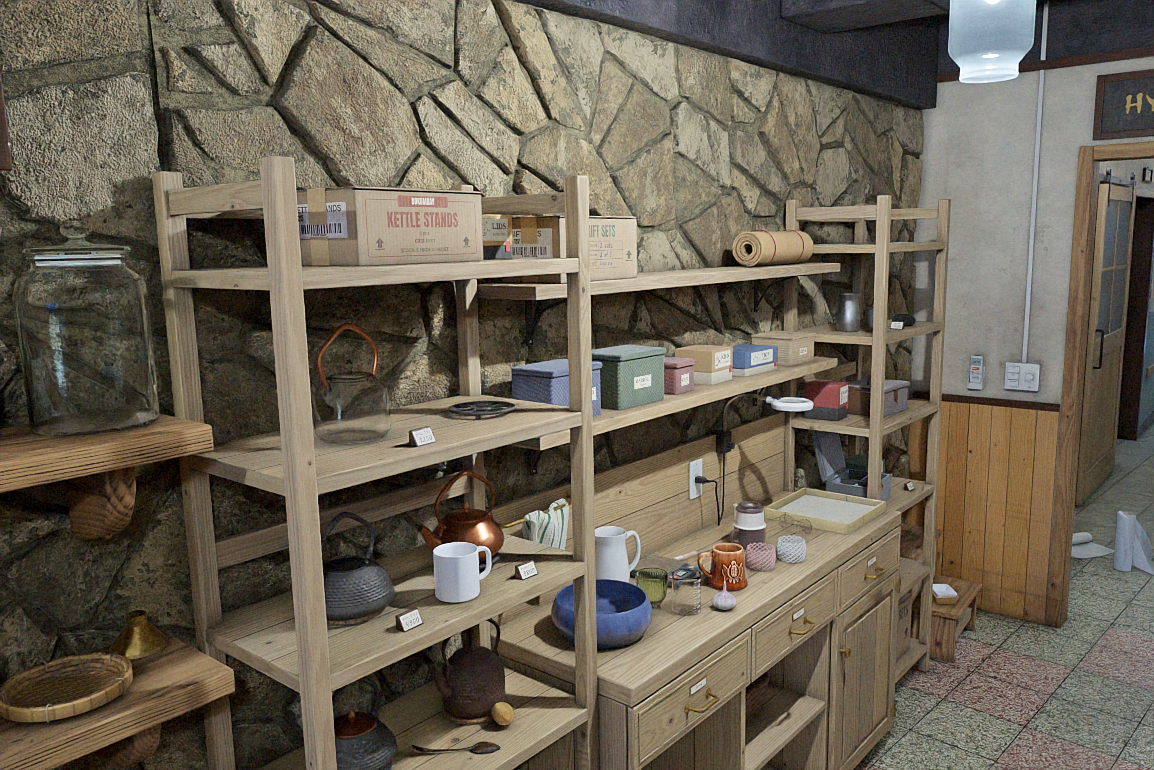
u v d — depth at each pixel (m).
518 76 2.132
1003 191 3.987
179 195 1.440
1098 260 5.590
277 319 1.291
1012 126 3.927
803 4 2.878
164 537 1.577
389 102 1.838
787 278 2.977
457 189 1.960
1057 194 3.852
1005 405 4.093
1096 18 3.668
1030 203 3.924
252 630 1.572
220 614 1.604
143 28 1.482
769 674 2.697
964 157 4.072
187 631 1.638
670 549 2.722
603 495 2.480
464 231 1.655
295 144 1.697
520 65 2.160
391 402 1.910
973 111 4.021
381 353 1.895
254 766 1.737
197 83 1.542
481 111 2.056
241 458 1.481
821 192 3.399
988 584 4.257
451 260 1.635
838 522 2.835
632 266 2.193
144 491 1.541
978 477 4.218
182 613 1.608
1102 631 4.043
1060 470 3.984
